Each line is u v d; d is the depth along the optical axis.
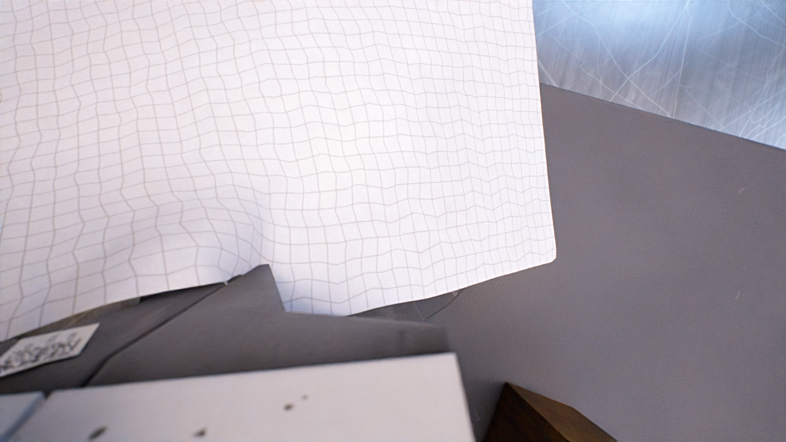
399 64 0.149
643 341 0.191
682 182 0.194
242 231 0.101
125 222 0.098
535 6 0.198
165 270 0.085
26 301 0.082
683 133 0.195
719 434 0.190
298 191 0.124
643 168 0.194
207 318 0.064
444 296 0.190
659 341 0.191
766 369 0.191
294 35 0.139
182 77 0.132
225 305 0.070
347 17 0.147
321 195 0.127
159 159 0.116
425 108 0.152
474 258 0.155
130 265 0.085
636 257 0.192
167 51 0.135
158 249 0.089
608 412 0.189
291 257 0.115
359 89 0.141
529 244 0.178
